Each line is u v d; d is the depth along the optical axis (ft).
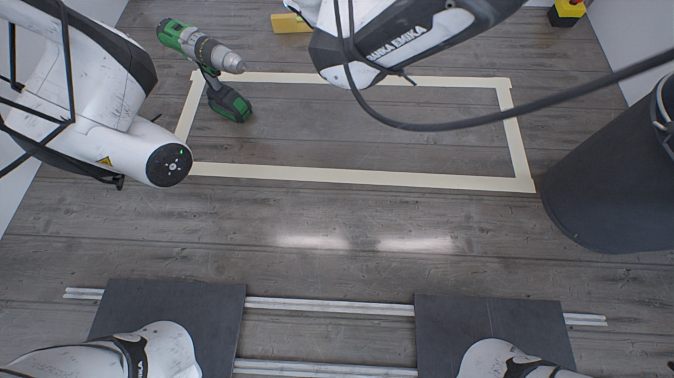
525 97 2.429
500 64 2.585
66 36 0.831
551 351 1.590
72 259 1.902
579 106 2.386
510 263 1.870
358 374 1.579
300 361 1.654
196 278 1.847
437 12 0.557
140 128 1.197
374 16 0.702
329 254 1.903
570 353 1.586
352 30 0.796
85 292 1.757
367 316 1.748
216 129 2.319
